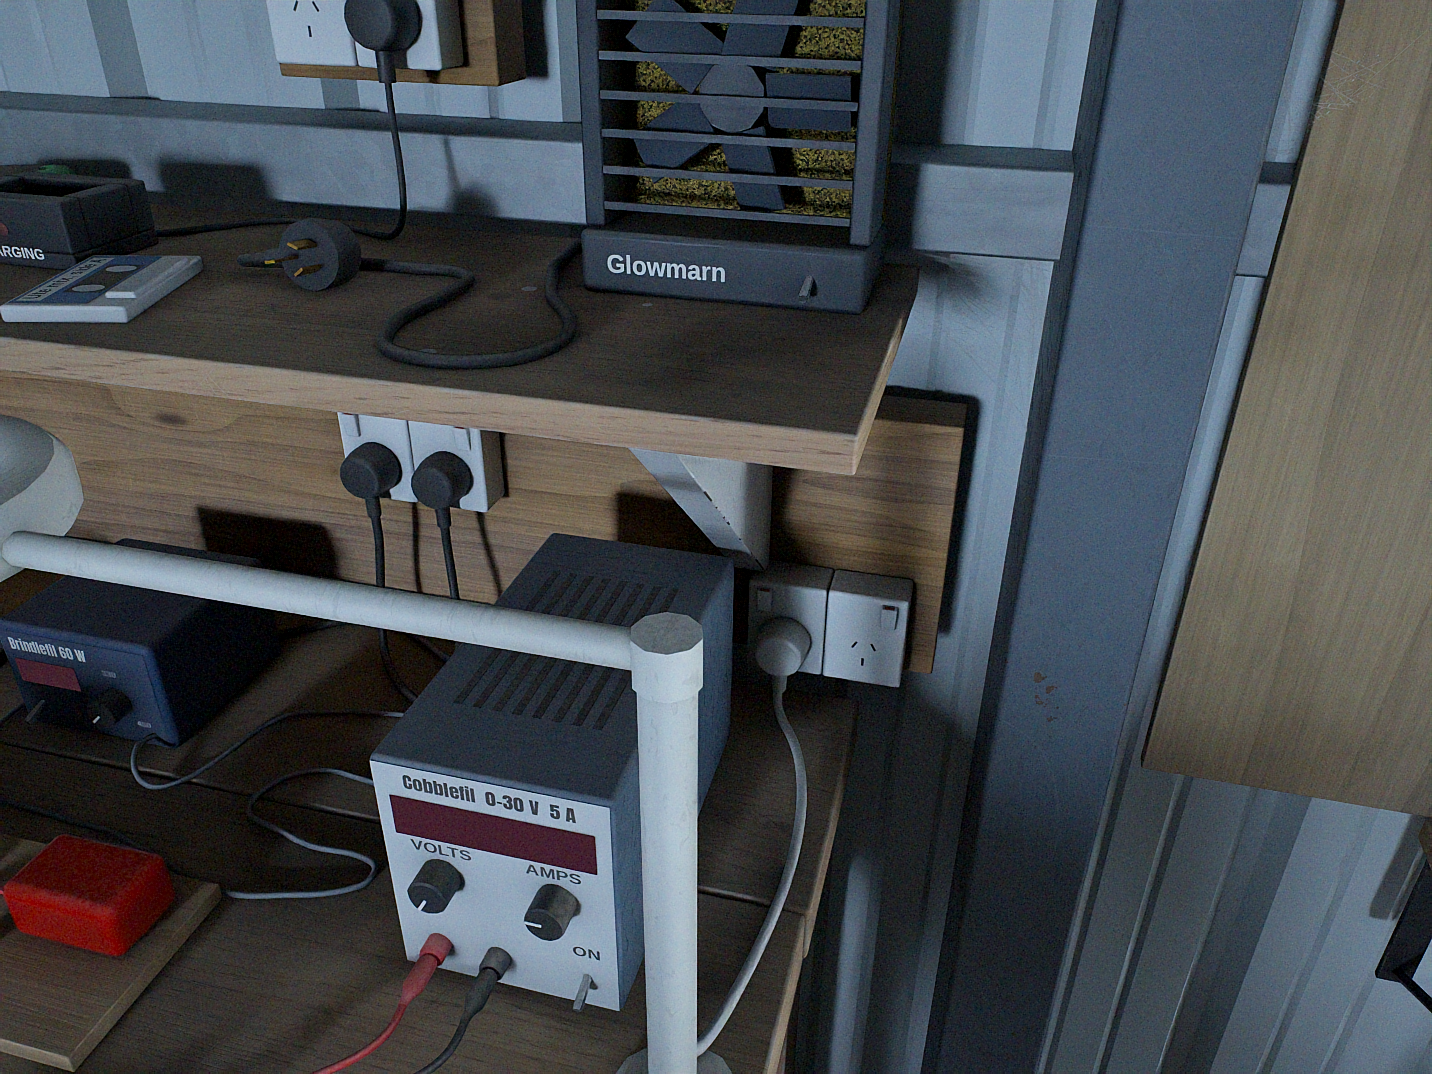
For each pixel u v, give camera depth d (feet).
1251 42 1.539
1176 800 2.974
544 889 1.775
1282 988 3.181
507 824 1.739
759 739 2.603
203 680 2.583
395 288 2.006
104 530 3.199
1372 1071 3.244
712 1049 1.881
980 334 2.495
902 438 2.419
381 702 2.708
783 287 1.900
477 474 2.624
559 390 1.574
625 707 1.870
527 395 1.555
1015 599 2.071
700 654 1.306
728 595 2.308
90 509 3.173
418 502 2.852
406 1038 1.893
